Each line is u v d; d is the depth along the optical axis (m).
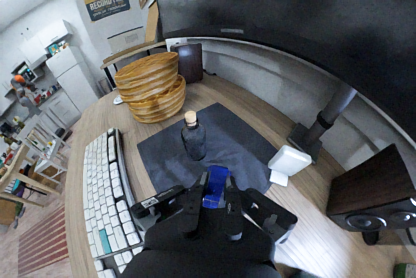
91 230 0.103
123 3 0.537
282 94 0.274
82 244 0.094
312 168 0.175
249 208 0.092
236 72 0.382
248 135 0.246
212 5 0.091
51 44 0.640
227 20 0.095
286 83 0.244
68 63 0.987
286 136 0.236
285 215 0.055
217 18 0.102
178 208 0.100
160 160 0.222
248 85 0.372
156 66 0.186
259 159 0.207
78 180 0.186
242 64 0.337
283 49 0.071
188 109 0.317
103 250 0.086
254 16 0.069
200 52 0.334
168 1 0.135
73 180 0.185
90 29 0.527
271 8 0.051
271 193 0.163
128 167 0.214
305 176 0.168
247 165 0.202
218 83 0.410
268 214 0.066
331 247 0.065
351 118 0.113
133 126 0.294
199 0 0.096
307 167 0.179
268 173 0.186
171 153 0.231
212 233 0.053
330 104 0.122
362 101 0.081
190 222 0.055
